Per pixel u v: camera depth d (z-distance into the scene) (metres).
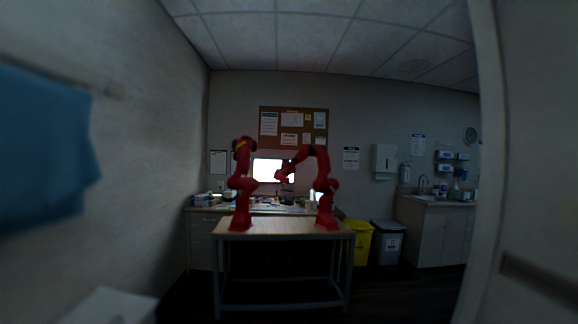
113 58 0.816
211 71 2.222
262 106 2.239
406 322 1.248
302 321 1.312
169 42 1.302
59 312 0.536
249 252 2.341
